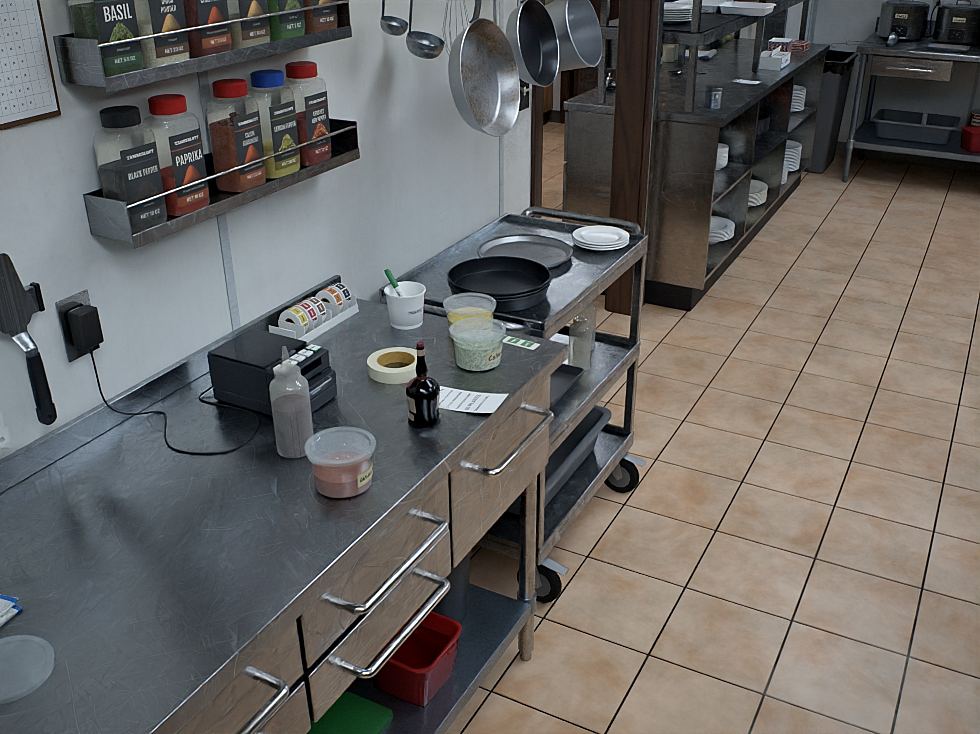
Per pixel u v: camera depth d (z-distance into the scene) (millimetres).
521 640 2445
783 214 5781
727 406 3675
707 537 2943
